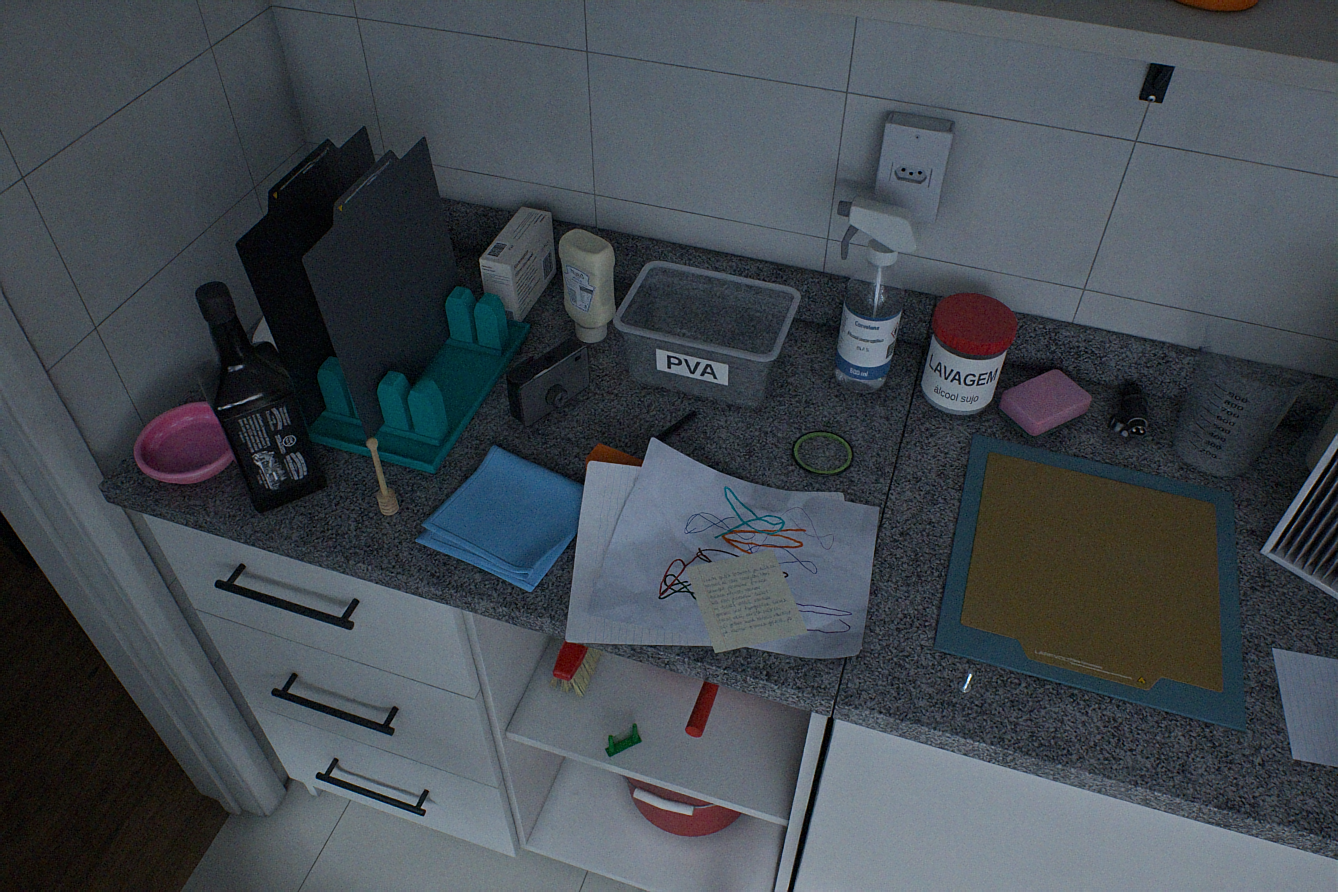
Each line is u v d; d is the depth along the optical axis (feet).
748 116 4.039
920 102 3.774
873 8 2.917
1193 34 2.716
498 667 4.345
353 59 4.449
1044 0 2.856
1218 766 3.070
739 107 4.024
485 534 3.647
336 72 4.525
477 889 5.642
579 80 4.169
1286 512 3.489
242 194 4.510
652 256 4.581
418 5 4.163
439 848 5.802
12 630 6.796
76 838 5.804
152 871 5.681
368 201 3.635
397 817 5.928
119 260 3.916
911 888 4.179
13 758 6.145
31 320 3.586
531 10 4.020
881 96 3.807
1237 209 3.656
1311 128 3.383
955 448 4.008
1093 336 4.136
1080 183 3.786
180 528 4.071
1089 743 3.126
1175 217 3.754
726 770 4.502
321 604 4.120
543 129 4.388
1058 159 3.751
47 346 3.681
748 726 4.653
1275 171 3.520
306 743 5.266
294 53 4.526
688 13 3.825
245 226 4.581
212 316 3.251
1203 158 3.573
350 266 3.607
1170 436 4.062
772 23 3.748
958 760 3.408
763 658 3.337
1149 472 3.924
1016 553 3.623
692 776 4.482
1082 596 3.494
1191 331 4.051
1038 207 3.906
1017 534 3.684
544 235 4.543
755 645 3.367
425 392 3.802
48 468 3.799
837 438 4.025
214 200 4.347
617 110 4.209
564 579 3.555
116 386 4.056
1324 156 3.430
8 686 6.495
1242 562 3.618
